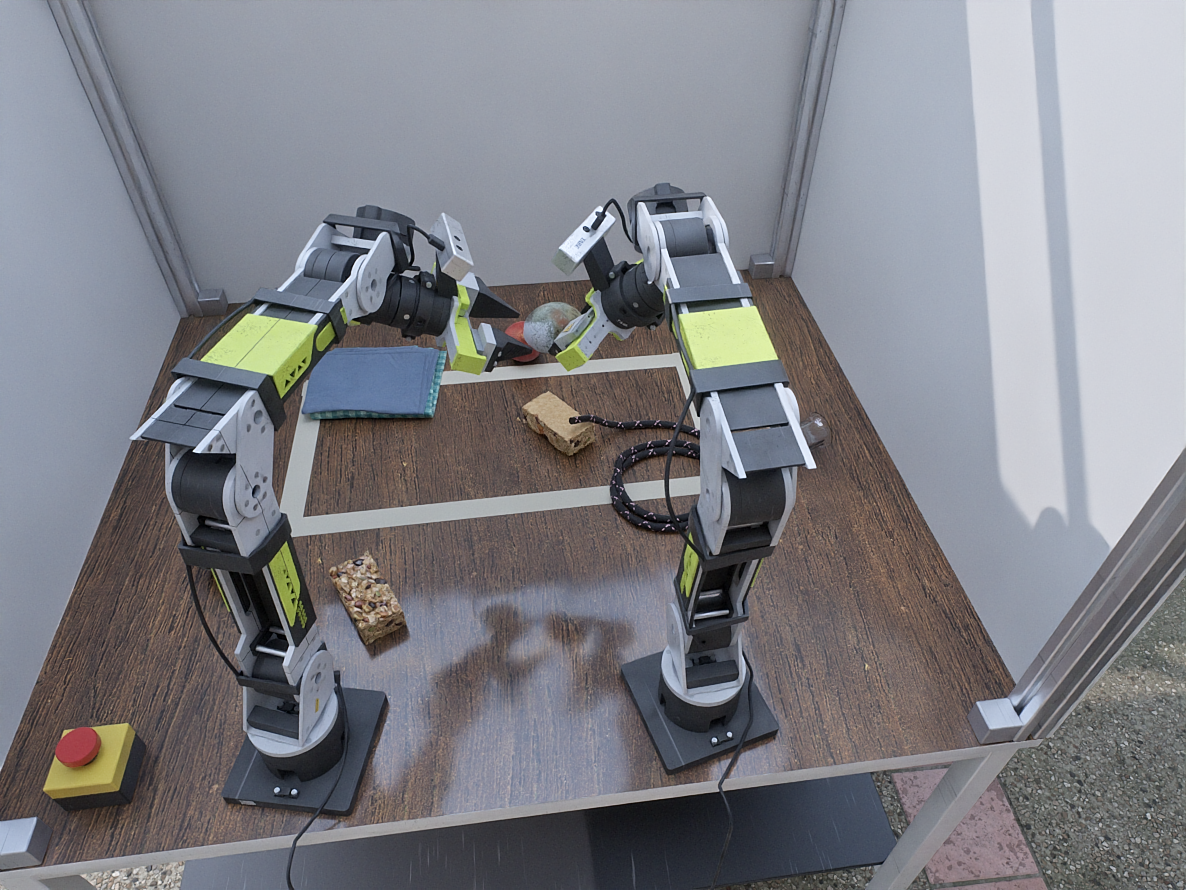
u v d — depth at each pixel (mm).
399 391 1356
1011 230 929
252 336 707
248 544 689
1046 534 915
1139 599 763
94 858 847
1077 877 1536
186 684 990
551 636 1042
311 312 741
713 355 670
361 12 1251
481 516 1186
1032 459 928
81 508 1127
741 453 618
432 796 895
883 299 1257
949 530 1122
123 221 1331
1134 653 1883
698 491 1224
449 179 1453
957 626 1057
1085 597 800
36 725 951
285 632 785
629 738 945
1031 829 1599
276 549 720
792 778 959
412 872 1318
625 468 1247
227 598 773
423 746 936
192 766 917
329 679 873
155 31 1232
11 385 994
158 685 989
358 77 1315
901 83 1145
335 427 1320
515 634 1044
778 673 1007
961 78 1000
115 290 1282
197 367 663
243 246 1491
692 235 749
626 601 1081
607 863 1329
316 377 1373
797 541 1157
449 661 1015
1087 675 848
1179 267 704
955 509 1102
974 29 965
